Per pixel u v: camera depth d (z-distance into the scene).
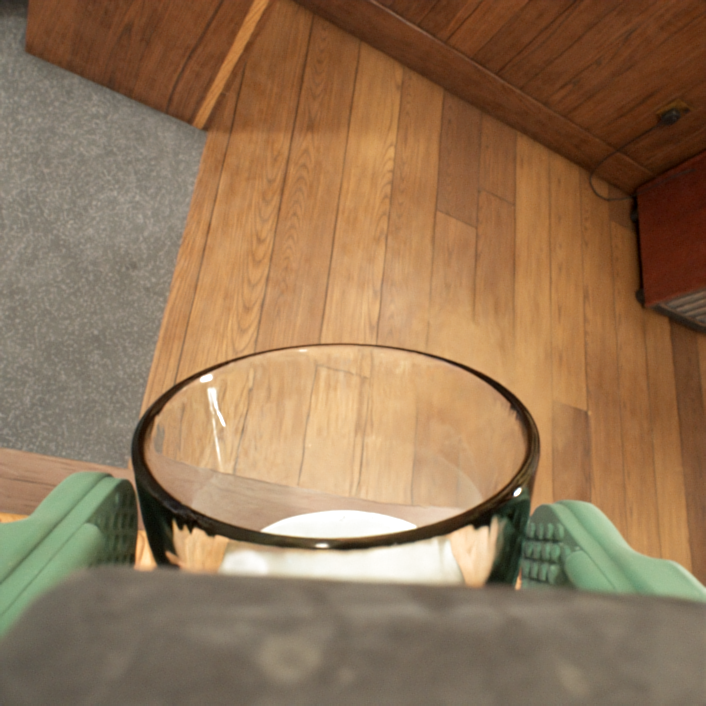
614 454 2.026
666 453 2.173
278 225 1.580
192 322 1.391
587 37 1.843
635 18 1.768
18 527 0.089
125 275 1.340
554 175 2.267
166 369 1.332
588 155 2.302
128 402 1.273
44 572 0.081
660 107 2.066
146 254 1.377
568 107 2.106
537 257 2.090
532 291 2.030
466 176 2.011
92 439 1.219
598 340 2.143
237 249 1.500
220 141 1.557
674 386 2.308
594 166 2.355
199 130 1.534
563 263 2.156
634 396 2.165
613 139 2.227
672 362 2.343
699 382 2.403
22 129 1.308
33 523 0.090
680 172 2.262
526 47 1.897
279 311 1.515
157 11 1.222
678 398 2.301
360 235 1.713
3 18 1.351
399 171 1.858
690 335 2.460
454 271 1.866
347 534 0.169
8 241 1.235
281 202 1.604
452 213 1.930
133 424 1.267
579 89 2.029
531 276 2.047
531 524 0.122
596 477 1.951
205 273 1.439
